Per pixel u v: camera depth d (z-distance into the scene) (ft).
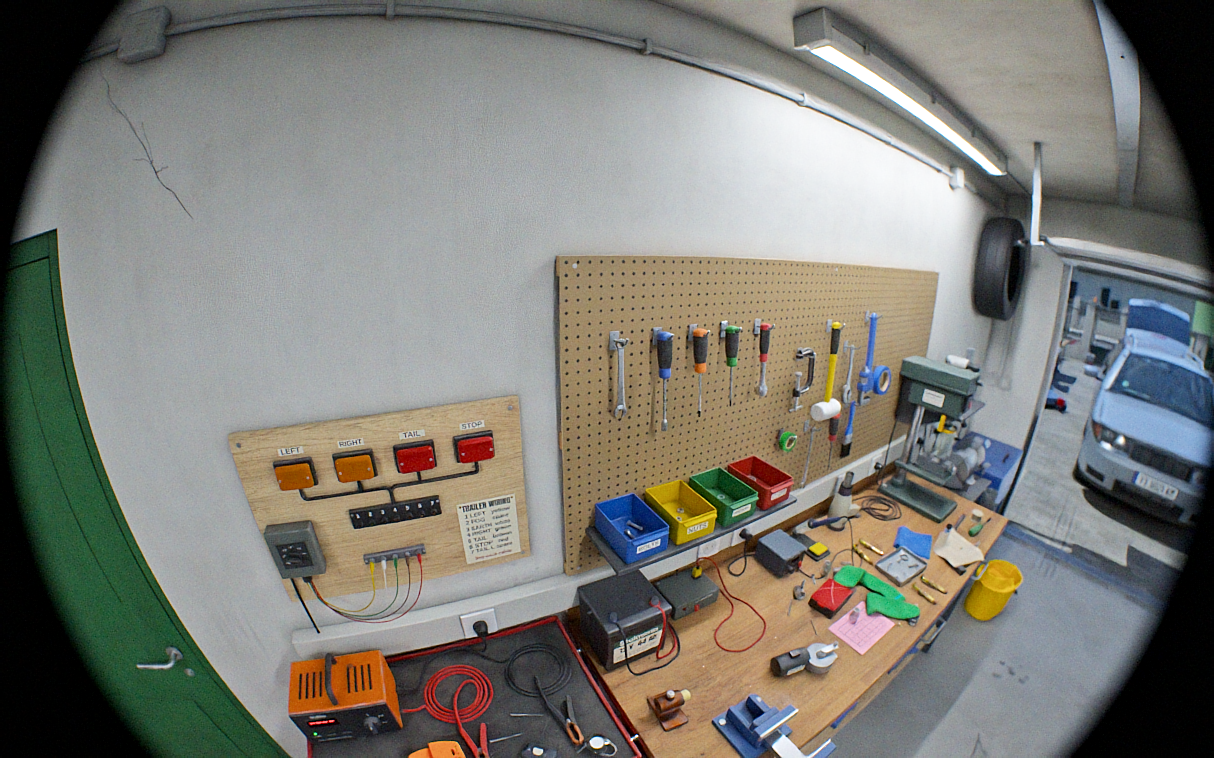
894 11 2.061
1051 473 10.003
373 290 2.272
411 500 2.608
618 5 2.421
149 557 1.794
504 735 2.282
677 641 3.381
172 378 1.772
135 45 1.047
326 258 2.097
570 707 2.510
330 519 2.384
